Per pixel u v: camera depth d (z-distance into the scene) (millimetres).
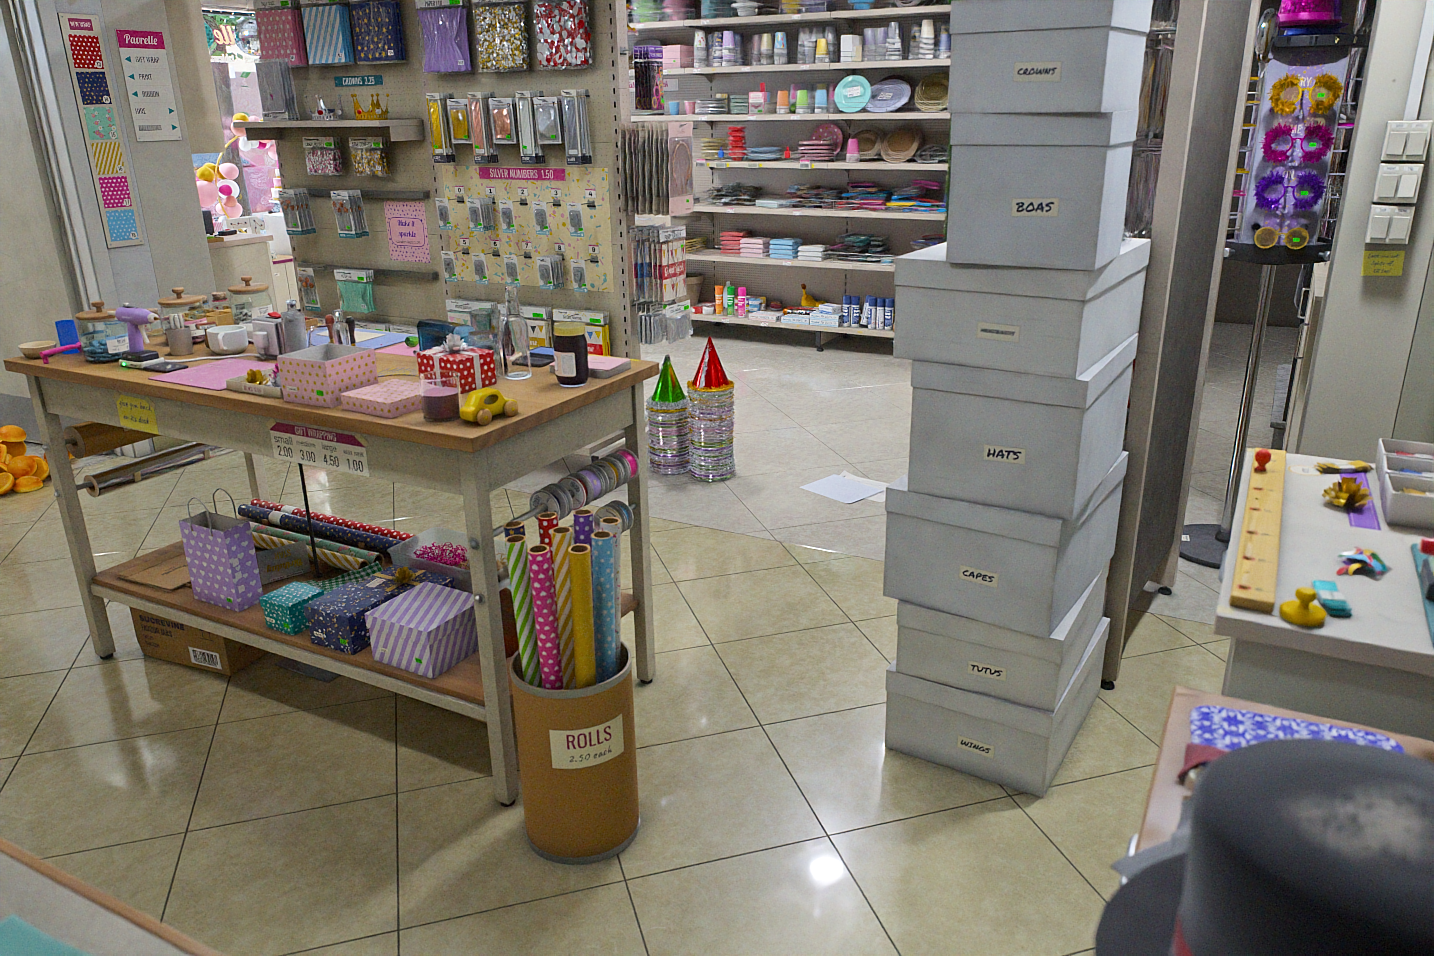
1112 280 2151
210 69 5000
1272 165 3145
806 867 2166
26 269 4656
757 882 2127
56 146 4382
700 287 7304
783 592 3390
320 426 2275
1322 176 3037
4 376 4975
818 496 4216
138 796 2426
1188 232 2602
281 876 2165
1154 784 1061
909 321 2212
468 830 2294
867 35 6210
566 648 2126
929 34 5928
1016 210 2007
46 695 2856
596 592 2058
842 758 2525
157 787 2457
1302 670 1264
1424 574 1325
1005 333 2104
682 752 2559
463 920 2039
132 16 4518
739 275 7284
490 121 4295
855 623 3181
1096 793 2383
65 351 2776
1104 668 2790
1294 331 7046
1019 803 2353
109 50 4454
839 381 5959
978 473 2227
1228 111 2751
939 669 2418
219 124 5083
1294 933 552
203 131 5015
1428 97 2386
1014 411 2145
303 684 2890
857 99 6232
